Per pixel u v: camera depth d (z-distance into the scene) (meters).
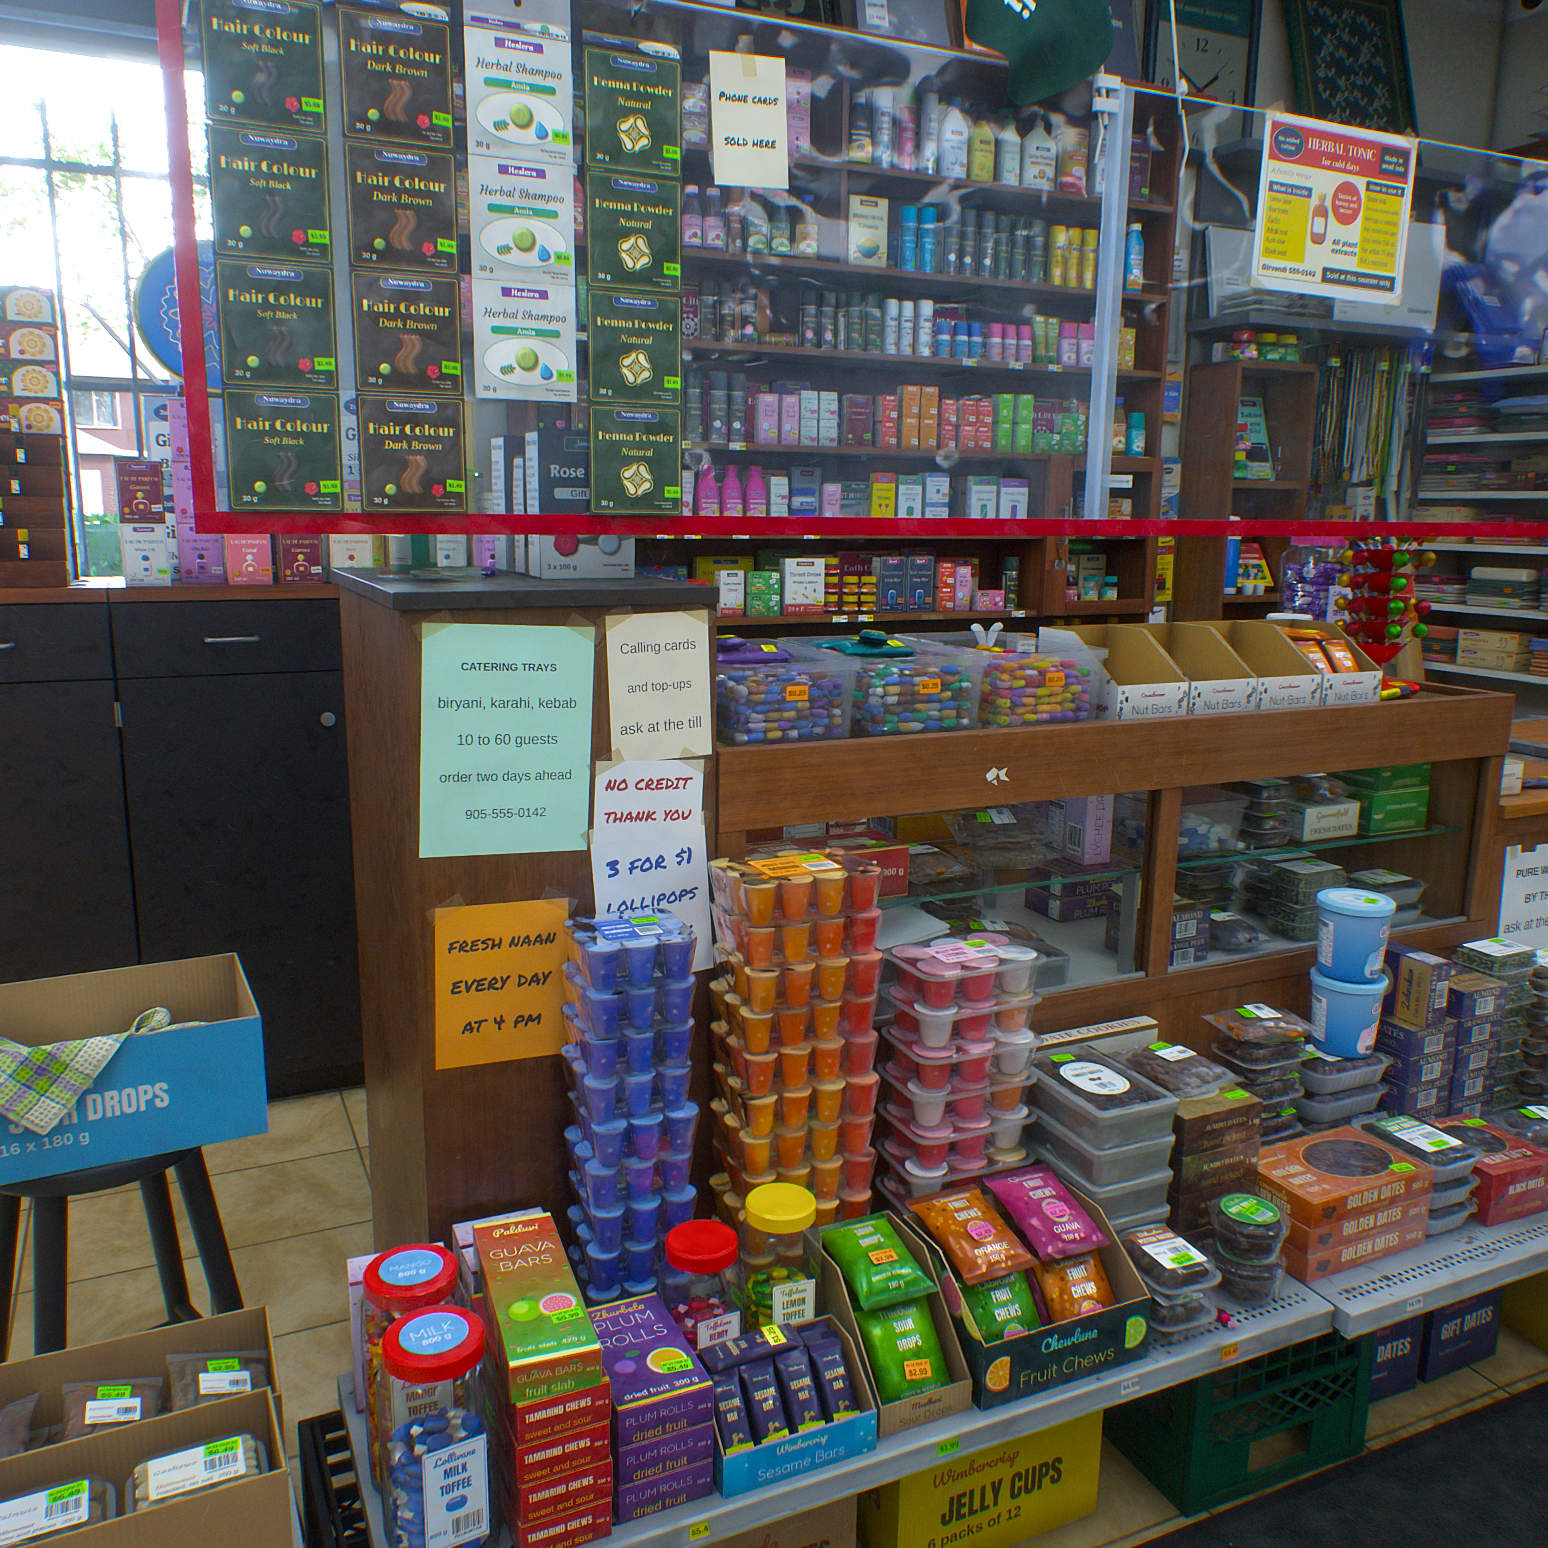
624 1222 1.623
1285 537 4.201
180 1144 1.540
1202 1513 1.805
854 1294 1.587
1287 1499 1.828
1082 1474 1.779
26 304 2.710
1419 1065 2.090
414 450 1.512
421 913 1.529
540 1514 1.300
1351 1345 1.918
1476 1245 1.895
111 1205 2.552
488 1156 1.622
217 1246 1.640
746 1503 1.391
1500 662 4.272
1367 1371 1.896
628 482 1.626
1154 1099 1.762
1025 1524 1.748
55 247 2.996
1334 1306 1.752
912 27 3.388
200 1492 1.260
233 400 1.426
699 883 1.673
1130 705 1.967
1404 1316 1.778
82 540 3.128
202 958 1.749
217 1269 1.643
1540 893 2.422
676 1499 1.379
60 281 3.012
